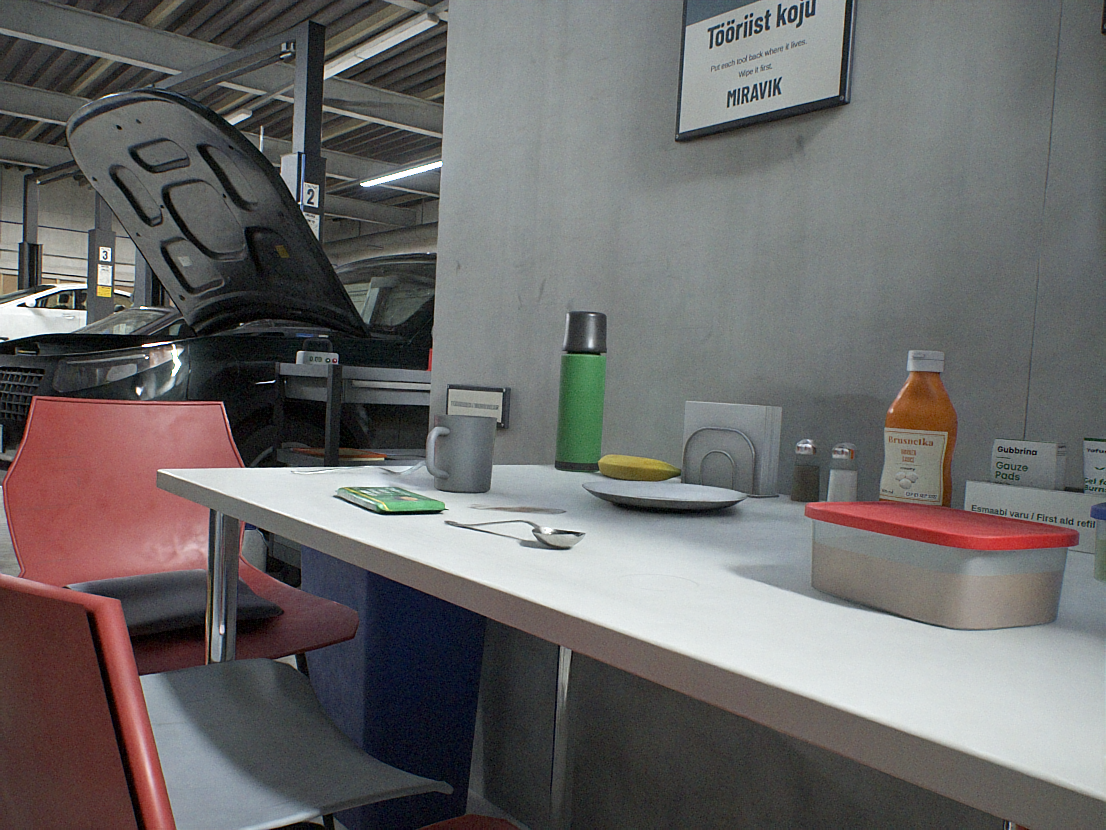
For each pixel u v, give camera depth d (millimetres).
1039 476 1029
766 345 1418
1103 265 1055
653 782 1600
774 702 472
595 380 1557
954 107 1190
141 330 8679
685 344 1547
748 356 1445
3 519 5050
